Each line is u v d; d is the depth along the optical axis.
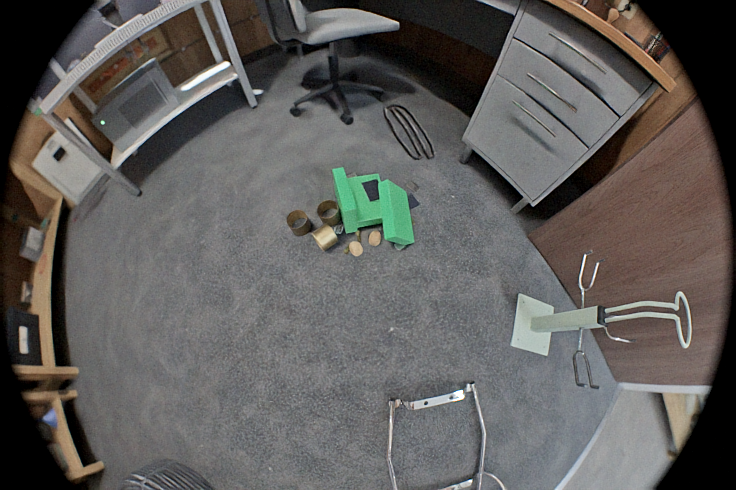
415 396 0.575
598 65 0.203
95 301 0.611
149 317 0.617
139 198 0.818
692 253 0.176
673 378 0.241
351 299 0.675
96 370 0.496
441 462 0.493
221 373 0.575
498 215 0.794
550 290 0.689
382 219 0.656
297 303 0.667
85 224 0.768
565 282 0.670
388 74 1.161
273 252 0.723
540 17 0.239
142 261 0.696
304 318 0.651
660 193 0.229
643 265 0.337
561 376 0.571
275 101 1.042
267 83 1.135
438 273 0.708
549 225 0.632
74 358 0.485
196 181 0.839
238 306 0.655
